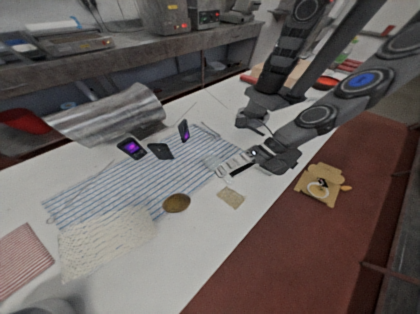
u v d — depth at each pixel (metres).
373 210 1.258
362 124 2.002
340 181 1.403
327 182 1.409
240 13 1.903
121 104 0.426
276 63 0.382
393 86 0.140
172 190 0.428
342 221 1.191
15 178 0.436
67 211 0.381
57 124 0.359
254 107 0.534
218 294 0.894
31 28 1.022
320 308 0.873
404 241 0.951
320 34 1.021
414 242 0.950
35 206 0.389
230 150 0.533
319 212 1.229
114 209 0.389
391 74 0.129
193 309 0.850
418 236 0.973
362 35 1.629
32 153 1.491
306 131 0.173
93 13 1.293
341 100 0.154
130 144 0.403
